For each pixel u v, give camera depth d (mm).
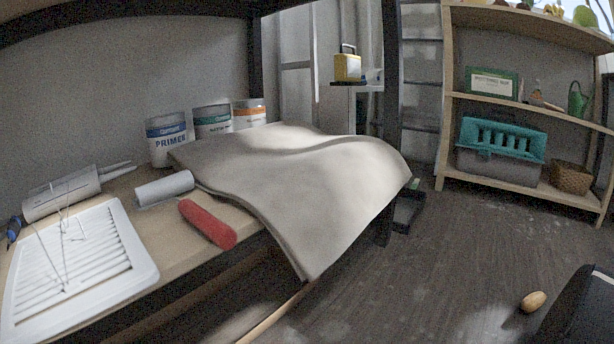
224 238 236
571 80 654
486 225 727
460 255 608
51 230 211
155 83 583
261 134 596
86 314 118
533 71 815
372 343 393
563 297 215
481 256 583
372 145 547
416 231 754
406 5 1149
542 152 686
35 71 253
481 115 987
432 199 956
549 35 598
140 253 209
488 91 825
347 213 364
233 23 741
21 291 87
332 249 311
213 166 418
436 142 1327
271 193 326
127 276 173
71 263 170
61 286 130
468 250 621
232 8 669
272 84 964
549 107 636
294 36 997
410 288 525
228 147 487
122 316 391
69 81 358
